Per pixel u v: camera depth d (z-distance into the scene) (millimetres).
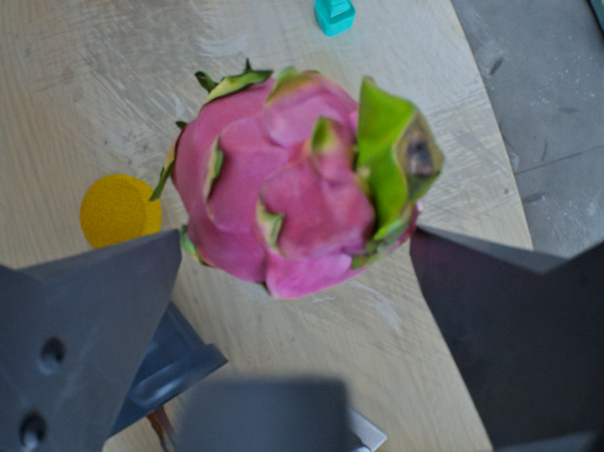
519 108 1141
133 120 313
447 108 304
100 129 314
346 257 92
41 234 317
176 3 311
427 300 98
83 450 64
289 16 308
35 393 54
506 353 65
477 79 303
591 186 1133
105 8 314
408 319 306
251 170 91
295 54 308
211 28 310
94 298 71
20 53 317
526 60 1138
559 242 1139
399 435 307
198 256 118
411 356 306
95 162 315
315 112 93
